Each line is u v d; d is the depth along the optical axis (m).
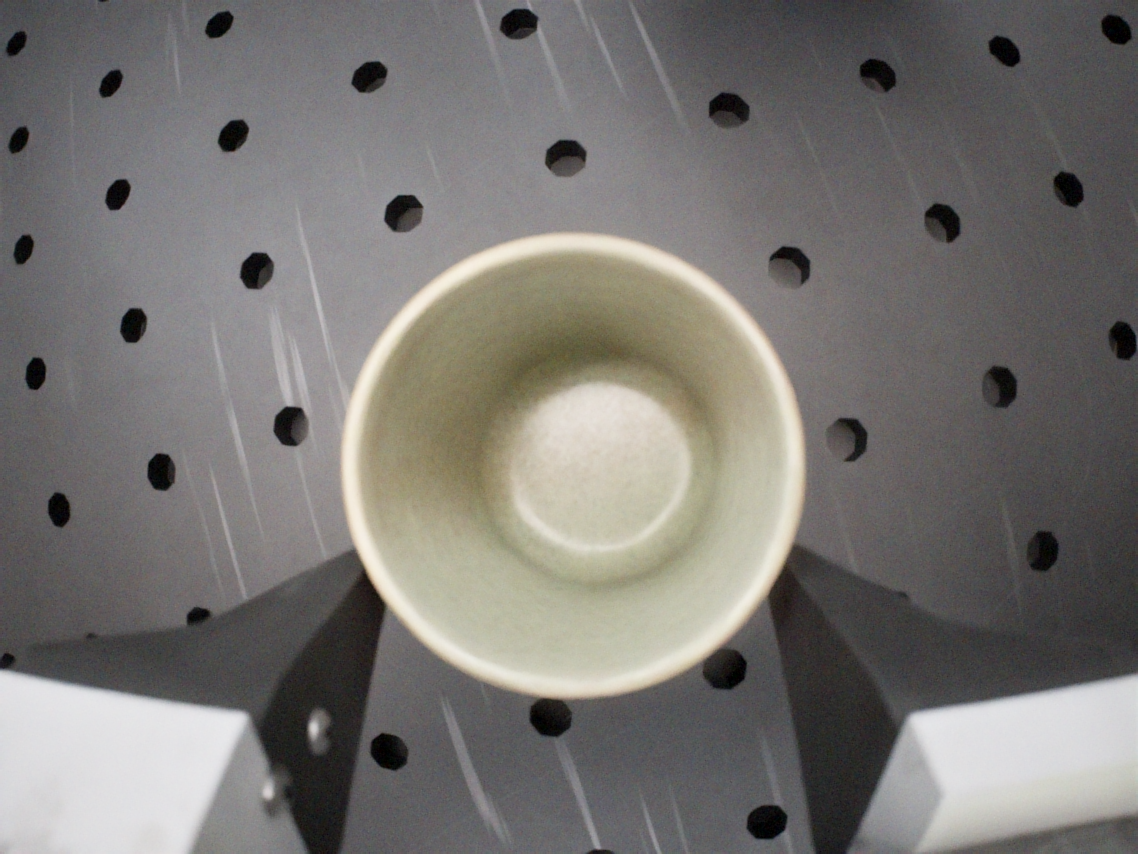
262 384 0.213
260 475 0.211
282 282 0.215
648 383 0.190
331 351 0.211
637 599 0.151
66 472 0.220
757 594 0.100
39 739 0.059
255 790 0.065
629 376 0.191
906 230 0.196
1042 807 0.057
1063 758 0.056
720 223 0.202
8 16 0.240
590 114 0.208
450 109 0.213
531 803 0.197
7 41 0.239
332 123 0.217
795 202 0.200
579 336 0.168
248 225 0.217
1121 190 0.189
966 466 0.190
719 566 0.128
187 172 0.222
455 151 0.212
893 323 0.195
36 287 0.226
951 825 0.057
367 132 0.215
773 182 0.201
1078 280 0.189
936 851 0.059
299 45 0.220
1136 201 0.188
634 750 0.195
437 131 0.213
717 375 0.137
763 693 0.192
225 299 0.216
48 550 0.219
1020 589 0.186
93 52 0.232
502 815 0.197
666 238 0.203
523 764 0.198
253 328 0.215
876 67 0.205
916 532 0.191
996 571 0.187
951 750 0.059
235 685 0.073
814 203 0.200
